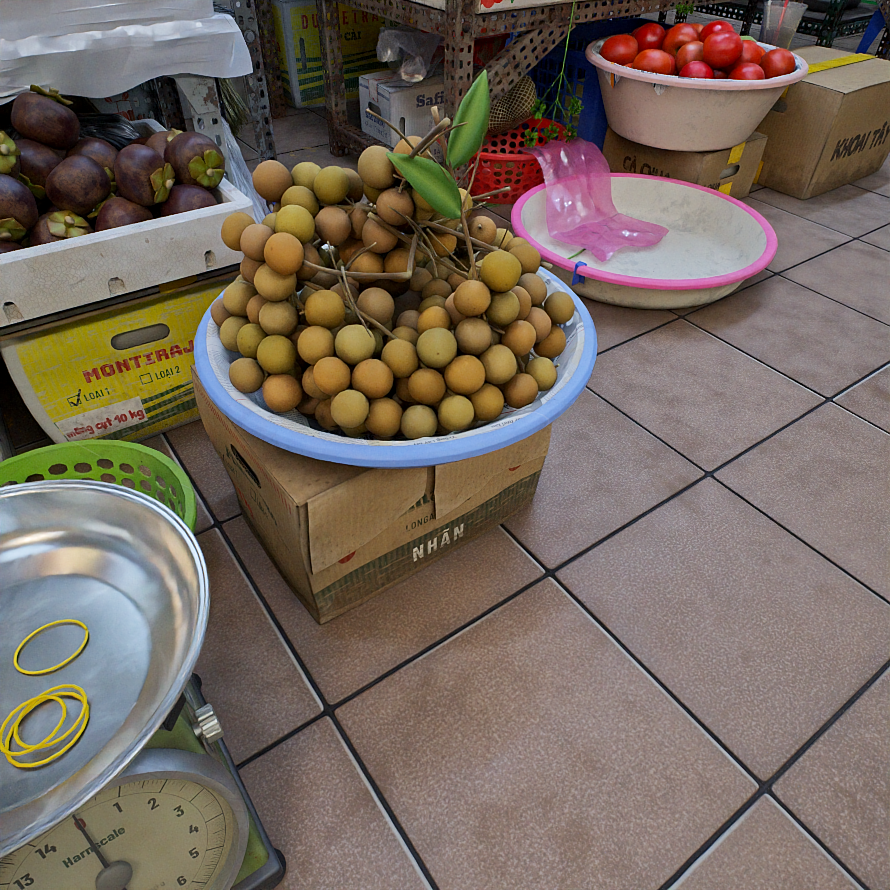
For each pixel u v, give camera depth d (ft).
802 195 5.427
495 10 4.134
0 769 1.310
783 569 2.659
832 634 2.443
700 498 2.941
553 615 2.485
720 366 3.692
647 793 2.024
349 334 1.861
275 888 1.826
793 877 1.864
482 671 2.313
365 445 1.839
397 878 1.848
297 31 6.578
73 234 2.384
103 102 5.702
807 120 5.169
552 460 3.107
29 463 2.564
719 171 5.048
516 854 1.897
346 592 2.419
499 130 5.324
